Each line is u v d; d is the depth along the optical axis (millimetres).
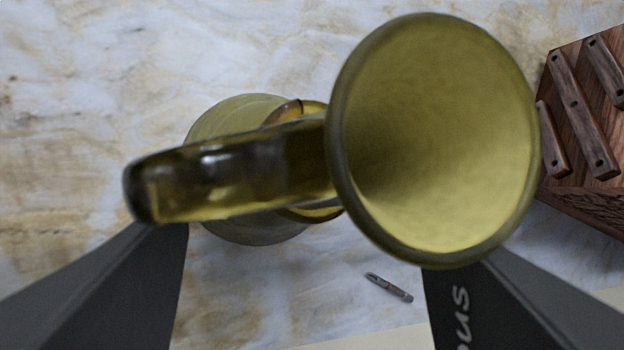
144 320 69
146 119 247
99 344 55
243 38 270
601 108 298
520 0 363
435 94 74
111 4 242
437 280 80
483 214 66
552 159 309
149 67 248
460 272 69
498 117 69
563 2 383
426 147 83
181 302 251
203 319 255
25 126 224
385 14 311
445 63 67
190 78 257
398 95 78
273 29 278
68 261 230
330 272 288
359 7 303
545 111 335
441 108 75
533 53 366
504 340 56
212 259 259
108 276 57
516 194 65
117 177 240
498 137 69
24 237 222
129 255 63
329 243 288
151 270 71
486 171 70
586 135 290
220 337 259
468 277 66
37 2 228
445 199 73
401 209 74
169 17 253
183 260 89
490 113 69
